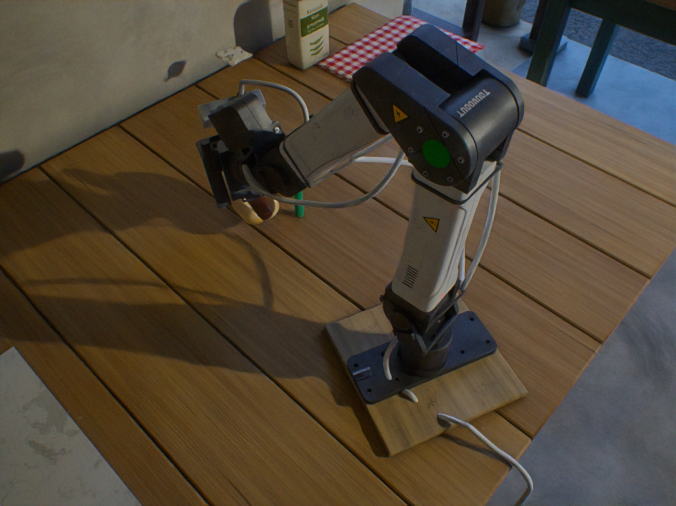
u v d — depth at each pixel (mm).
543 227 938
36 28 926
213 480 675
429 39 482
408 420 712
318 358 780
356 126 535
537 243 915
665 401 1578
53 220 947
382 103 465
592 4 1712
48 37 948
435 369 737
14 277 870
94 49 1018
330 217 952
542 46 1874
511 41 2796
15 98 961
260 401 740
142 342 796
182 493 666
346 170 1027
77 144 1095
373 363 752
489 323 817
